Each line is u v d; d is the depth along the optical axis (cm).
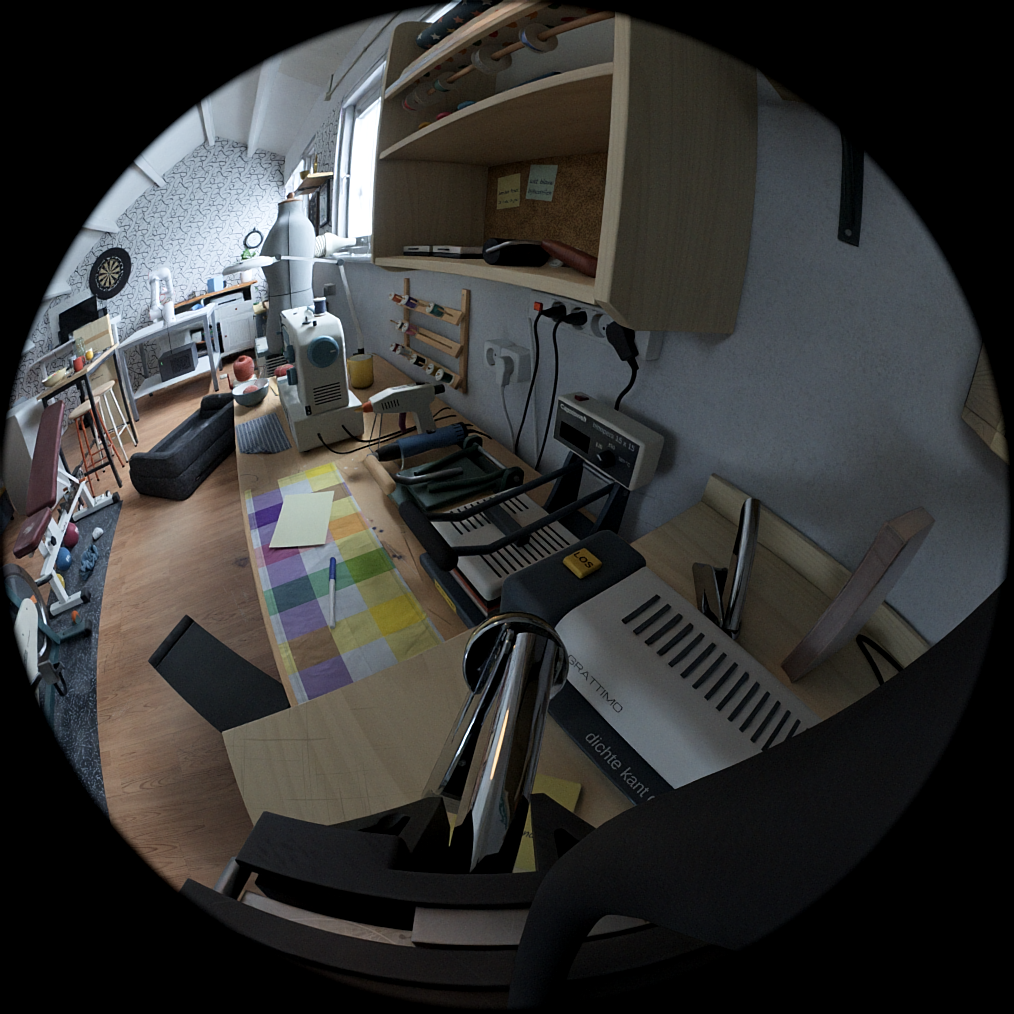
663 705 22.3
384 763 24.3
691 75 16.5
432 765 24.7
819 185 22.7
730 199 28.9
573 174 49.5
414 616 54.5
